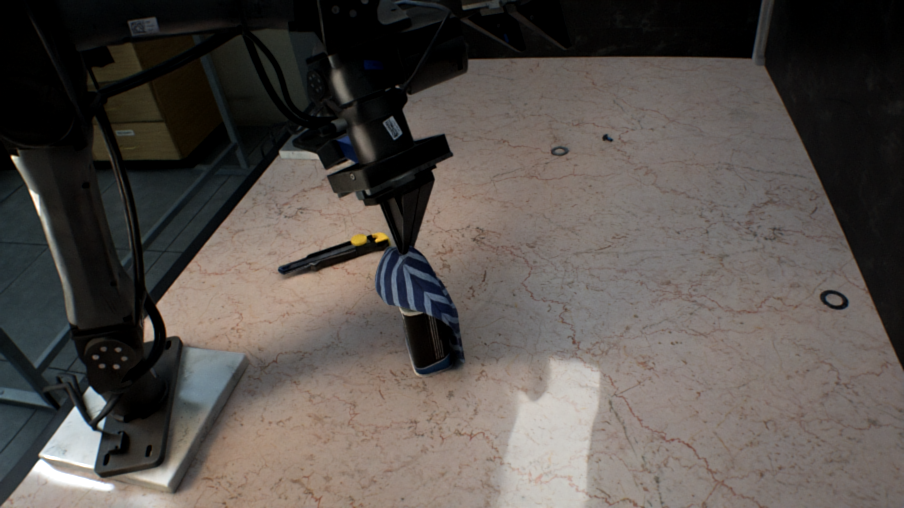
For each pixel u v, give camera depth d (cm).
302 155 109.1
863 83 72.8
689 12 120.3
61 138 42.8
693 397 61.2
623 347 67.4
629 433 58.9
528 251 82.3
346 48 47.4
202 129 273.5
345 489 57.7
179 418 64.3
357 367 69.4
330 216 94.4
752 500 51.9
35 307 206.3
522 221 87.7
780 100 108.1
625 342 67.9
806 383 60.6
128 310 55.8
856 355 62.4
